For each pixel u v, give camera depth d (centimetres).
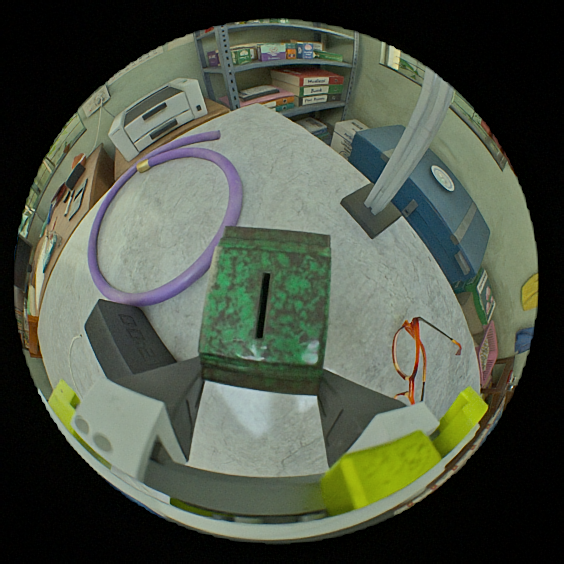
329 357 17.9
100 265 21.2
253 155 24.2
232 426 16.4
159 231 21.8
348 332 18.4
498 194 32.0
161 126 44.4
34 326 17.8
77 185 37.4
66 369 16.9
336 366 17.6
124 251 21.5
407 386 16.5
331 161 23.6
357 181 22.7
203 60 37.3
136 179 24.8
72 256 22.2
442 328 17.8
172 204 22.7
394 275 19.6
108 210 23.7
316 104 79.5
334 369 17.6
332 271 19.9
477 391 14.2
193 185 23.3
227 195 22.6
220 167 22.6
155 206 22.9
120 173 47.3
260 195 22.4
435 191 51.7
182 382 6.1
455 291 85.5
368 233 20.3
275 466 14.9
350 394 6.9
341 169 23.2
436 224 53.6
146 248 21.4
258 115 27.2
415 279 19.4
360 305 19.0
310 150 24.2
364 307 18.9
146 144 47.2
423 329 18.0
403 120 66.8
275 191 22.4
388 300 18.9
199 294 19.7
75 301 20.1
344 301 19.1
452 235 48.4
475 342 60.7
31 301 23.0
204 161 24.4
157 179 24.2
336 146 109.9
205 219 21.9
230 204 20.3
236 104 58.7
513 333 37.5
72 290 20.6
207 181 23.3
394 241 20.5
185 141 24.6
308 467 14.7
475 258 45.1
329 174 23.0
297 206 21.8
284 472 14.6
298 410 16.7
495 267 58.2
